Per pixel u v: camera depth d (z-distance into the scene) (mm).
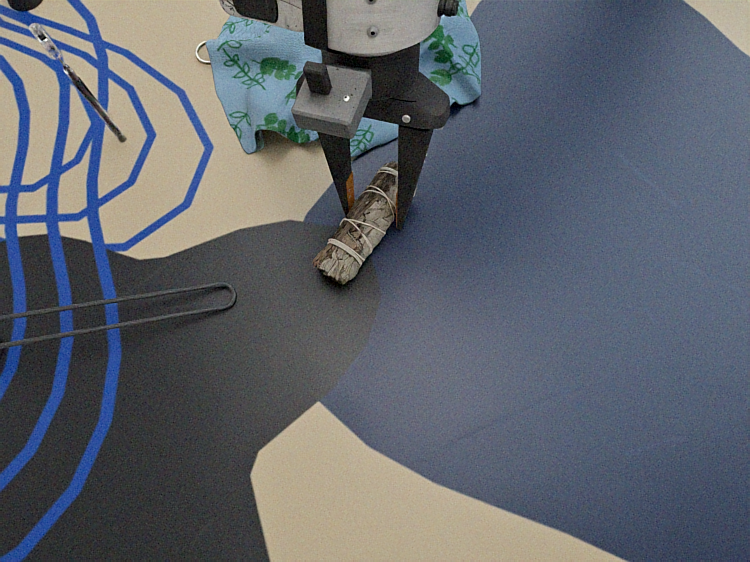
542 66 544
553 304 455
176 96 543
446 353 443
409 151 395
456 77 529
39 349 453
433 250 476
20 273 478
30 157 521
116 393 439
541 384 432
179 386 439
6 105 543
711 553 387
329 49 313
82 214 498
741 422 418
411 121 364
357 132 517
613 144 509
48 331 459
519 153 509
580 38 555
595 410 424
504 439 418
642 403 425
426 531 397
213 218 493
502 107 528
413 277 467
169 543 399
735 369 432
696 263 465
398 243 479
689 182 493
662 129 514
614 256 469
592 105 526
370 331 451
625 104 525
